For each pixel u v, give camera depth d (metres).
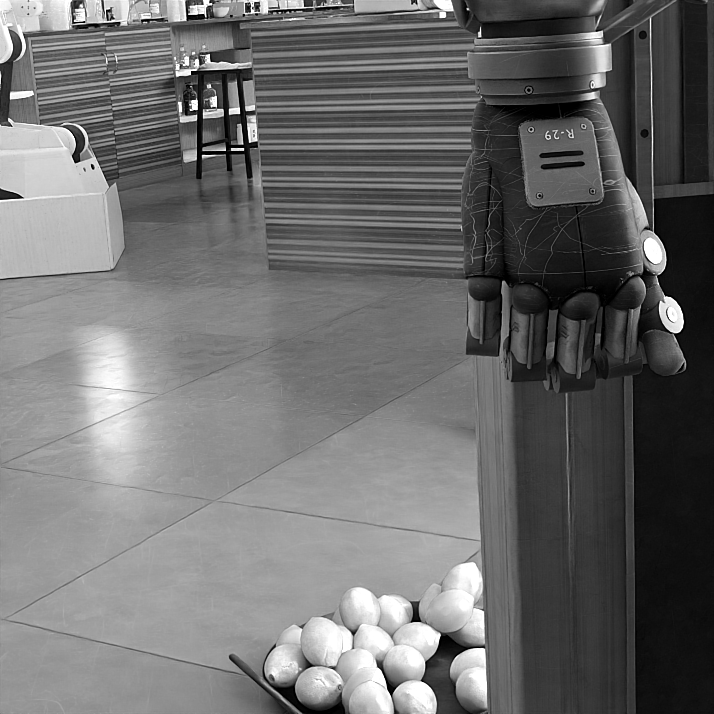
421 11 4.833
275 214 5.112
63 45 7.293
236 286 4.914
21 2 6.638
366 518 2.642
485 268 0.626
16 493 2.903
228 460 3.031
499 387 0.914
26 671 2.102
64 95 7.330
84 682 2.056
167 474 2.964
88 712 1.966
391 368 3.698
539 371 0.647
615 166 0.633
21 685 2.058
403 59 4.695
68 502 2.830
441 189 4.744
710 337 0.906
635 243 0.629
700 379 0.912
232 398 3.510
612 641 0.949
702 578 0.947
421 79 4.680
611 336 0.645
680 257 0.890
